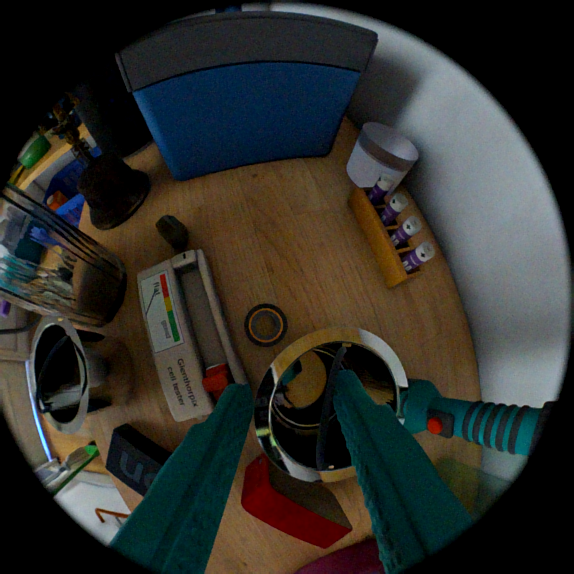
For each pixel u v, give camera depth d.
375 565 0.071
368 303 0.179
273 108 0.139
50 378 0.092
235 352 0.151
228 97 0.116
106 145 0.168
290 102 0.135
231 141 0.166
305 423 0.150
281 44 0.073
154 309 0.141
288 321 0.171
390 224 0.185
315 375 0.161
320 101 0.137
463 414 0.079
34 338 0.082
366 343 0.100
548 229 0.059
